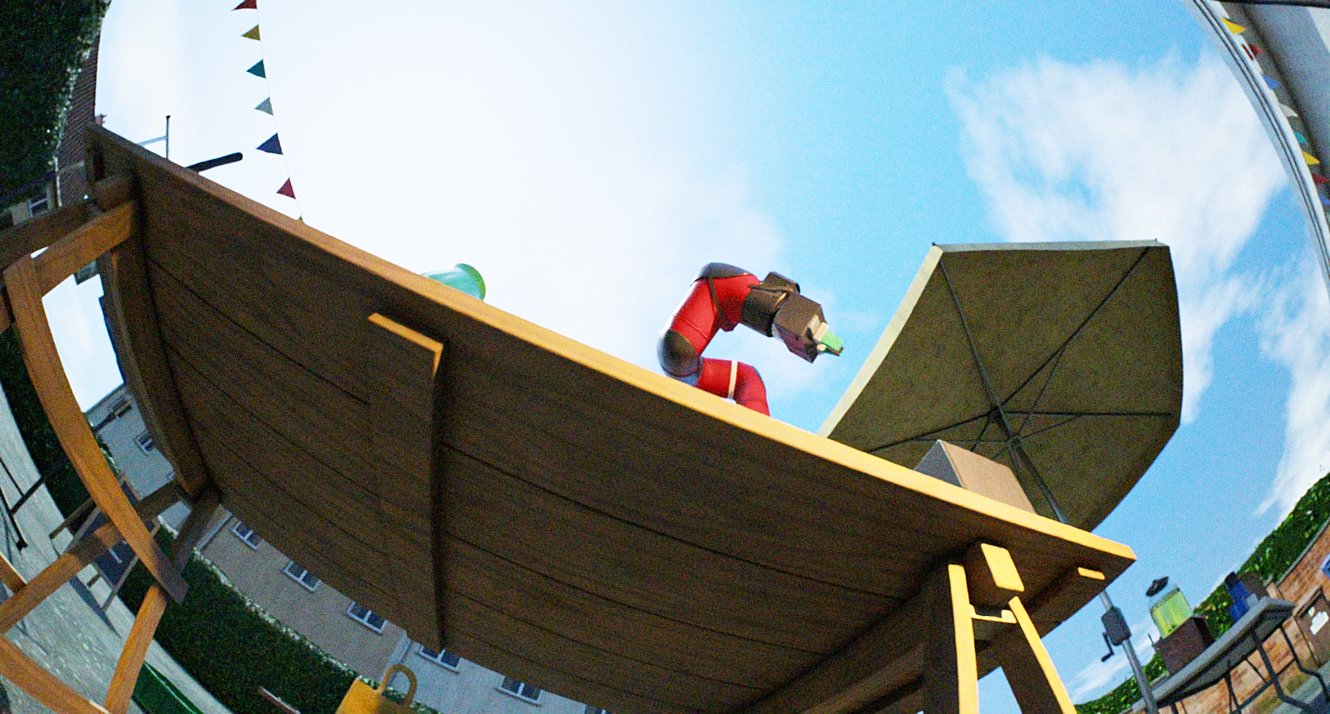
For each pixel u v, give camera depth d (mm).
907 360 1856
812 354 728
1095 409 1931
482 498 415
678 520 389
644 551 416
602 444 358
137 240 330
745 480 357
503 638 579
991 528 357
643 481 371
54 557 717
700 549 405
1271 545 2070
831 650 481
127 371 473
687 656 520
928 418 2118
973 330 1837
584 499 392
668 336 765
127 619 1640
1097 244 1365
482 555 467
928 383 1965
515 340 323
